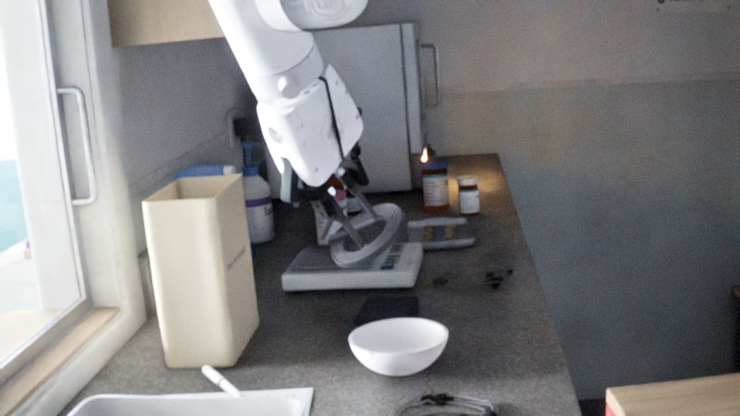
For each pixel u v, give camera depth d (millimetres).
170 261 1062
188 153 1606
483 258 1475
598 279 2606
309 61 821
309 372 1053
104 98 1190
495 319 1182
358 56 1963
